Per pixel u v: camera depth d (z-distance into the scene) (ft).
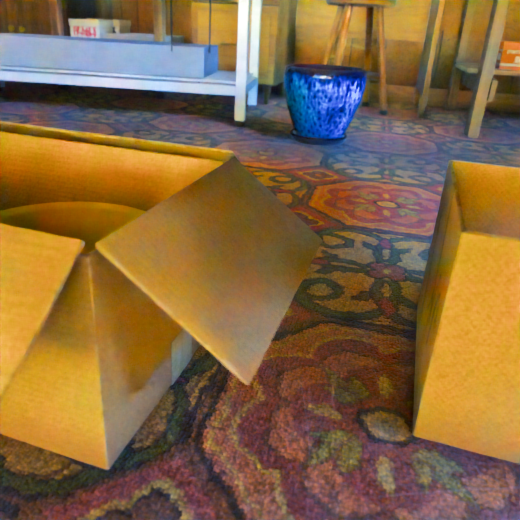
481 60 5.833
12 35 6.289
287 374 1.746
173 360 1.639
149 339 1.440
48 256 1.044
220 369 1.753
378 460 1.415
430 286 1.774
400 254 2.740
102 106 6.778
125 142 2.015
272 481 1.332
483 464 1.420
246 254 1.440
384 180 4.092
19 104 6.593
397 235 2.995
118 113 6.344
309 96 4.864
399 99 8.625
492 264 1.238
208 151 1.895
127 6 9.239
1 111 6.067
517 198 1.905
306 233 1.796
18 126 2.136
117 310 1.234
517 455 1.415
